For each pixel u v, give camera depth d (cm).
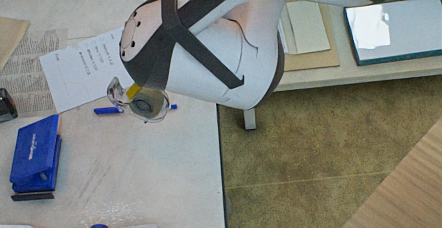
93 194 107.0
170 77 67.5
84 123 115.3
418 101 218.0
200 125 113.2
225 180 206.4
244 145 213.2
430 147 109.3
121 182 107.9
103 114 116.1
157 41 64.6
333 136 212.7
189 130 112.8
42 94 119.6
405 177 106.4
